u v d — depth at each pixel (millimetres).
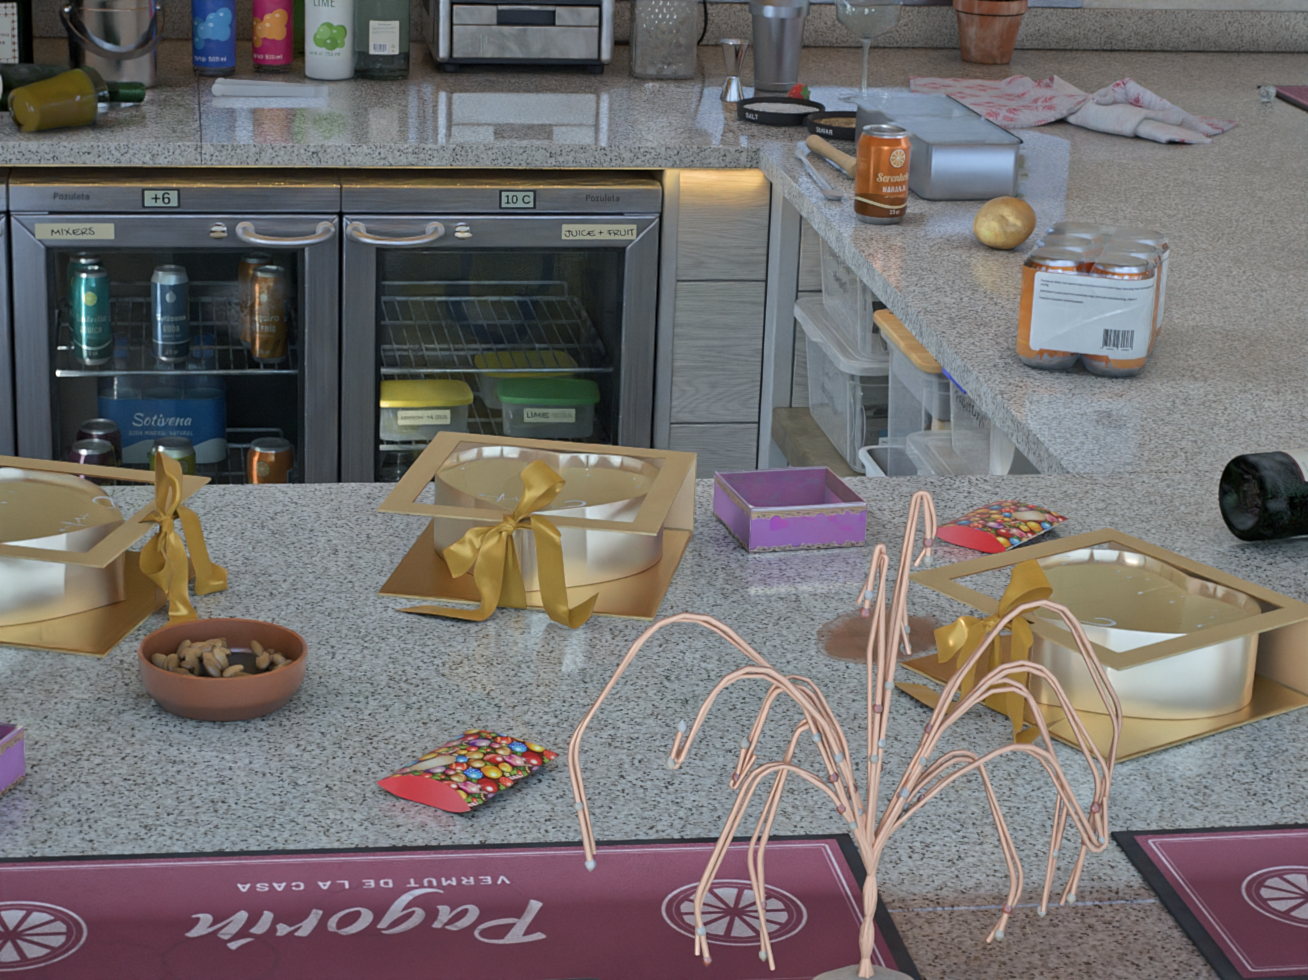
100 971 1640
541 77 4478
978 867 1825
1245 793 1952
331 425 4072
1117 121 4183
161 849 1804
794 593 2294
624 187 4030
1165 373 2966
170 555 2171
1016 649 2023
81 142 3870
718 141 4045
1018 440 2792
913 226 3576
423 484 2291
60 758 1931
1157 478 2622
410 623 2198
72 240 3931
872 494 2545
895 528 2458
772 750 1991
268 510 2439
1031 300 2940
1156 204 3755
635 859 1807
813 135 3996
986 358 2995
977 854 1843
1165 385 2922
